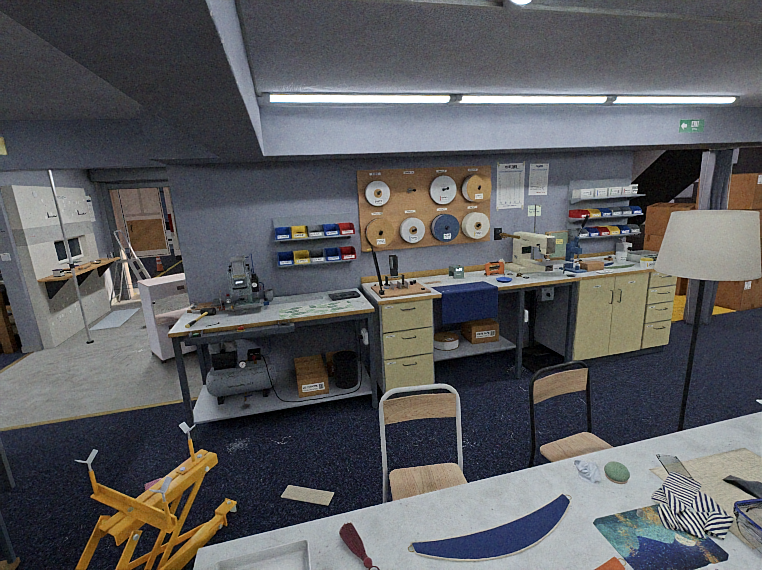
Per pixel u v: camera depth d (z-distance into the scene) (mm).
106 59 766
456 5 1298
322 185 3271
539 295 3354
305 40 1566
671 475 1221
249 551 1044
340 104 2724
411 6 1323
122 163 2883
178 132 2565
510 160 3641
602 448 1849
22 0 534
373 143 2890
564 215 3916
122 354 4523
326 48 1664
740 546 986
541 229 3885
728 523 1036
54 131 2740
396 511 1149
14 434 3021
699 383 3238
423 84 2317
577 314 3442
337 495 2241
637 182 6711
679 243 1711
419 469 1774
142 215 9065
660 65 2180
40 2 542
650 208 5917
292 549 1024
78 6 558
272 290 3241
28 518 2191
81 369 4165
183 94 1044
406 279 3593
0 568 1860
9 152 2703
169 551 1724
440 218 3445
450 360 3915
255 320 2752
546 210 3852
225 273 3232
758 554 963
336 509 2142
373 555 1014
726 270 1603
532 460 1892
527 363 3718
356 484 2317
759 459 1278
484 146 3109
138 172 6546
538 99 2732
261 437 2820
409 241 3458
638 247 6810
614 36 1700
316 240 3338
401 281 3525
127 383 3782
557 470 1278
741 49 1972
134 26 630
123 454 2710
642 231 6701
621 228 4013
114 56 752
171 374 3930
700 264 1646
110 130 2820
